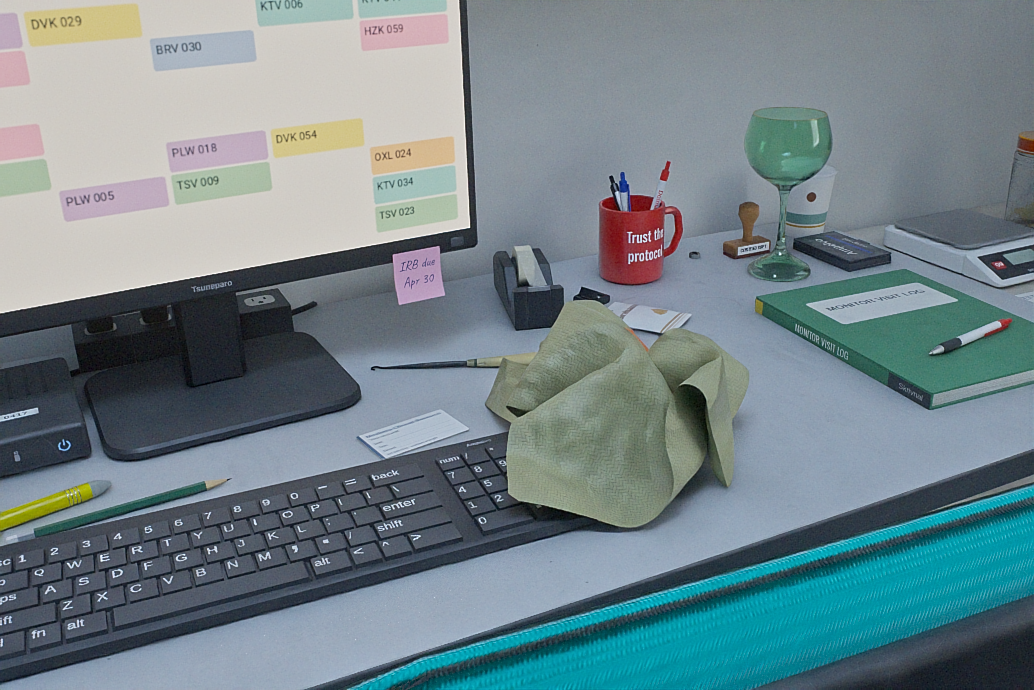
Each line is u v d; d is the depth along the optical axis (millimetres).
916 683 331
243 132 888
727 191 1474
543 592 699
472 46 1233
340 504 770
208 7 839
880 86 1531
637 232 1227
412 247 1004
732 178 1470
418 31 933
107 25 807
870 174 1583
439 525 750
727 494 808
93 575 695
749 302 1194
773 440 887
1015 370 961
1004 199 1736
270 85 885
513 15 1242
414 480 799
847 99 1512
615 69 1328
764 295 1164
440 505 770
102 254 865
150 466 876
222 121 876
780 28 1417
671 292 1232
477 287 1268
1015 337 1033
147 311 1085
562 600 691
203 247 905
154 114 847
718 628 321
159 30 827
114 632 651
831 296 1155
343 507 767
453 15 944
